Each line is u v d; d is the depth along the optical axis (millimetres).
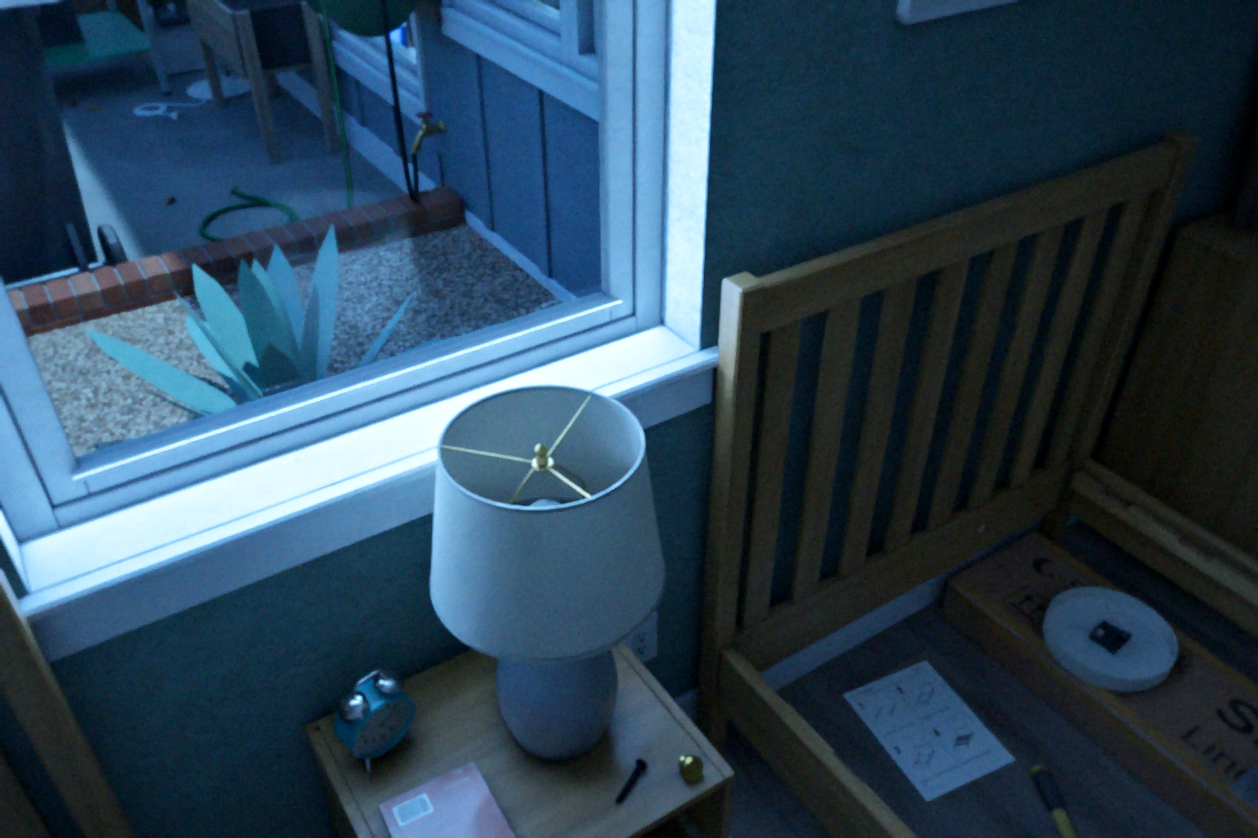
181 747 1348
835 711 2118
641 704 1441
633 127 1375
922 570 2140
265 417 1263
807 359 1668
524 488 1328
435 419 1375
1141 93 1811
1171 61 1813
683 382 1509
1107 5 1634
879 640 2272
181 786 1383
